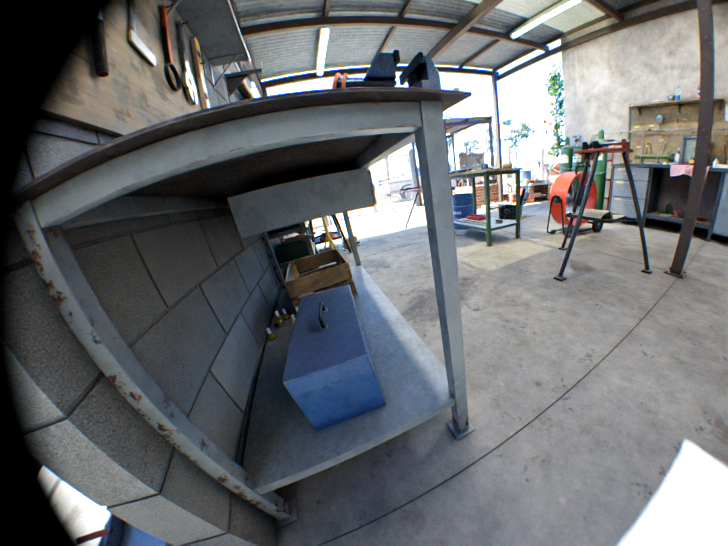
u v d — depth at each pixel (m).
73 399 0.143
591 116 3.063
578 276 1.594
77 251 0.193
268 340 0.982
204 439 0.337
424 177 0.374
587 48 2.568
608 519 0.402
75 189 0.130
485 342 1.101
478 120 5.672
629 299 1.231
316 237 3.450
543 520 0.442
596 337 1.002
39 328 0.117
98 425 0.168
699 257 1.618
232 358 0.655
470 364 0.984
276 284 1.538
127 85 0.271
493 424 0.716
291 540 0.433
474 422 0.734
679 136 2.112
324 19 1.723
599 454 0.554
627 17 1.880
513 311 1.307
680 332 0.901
